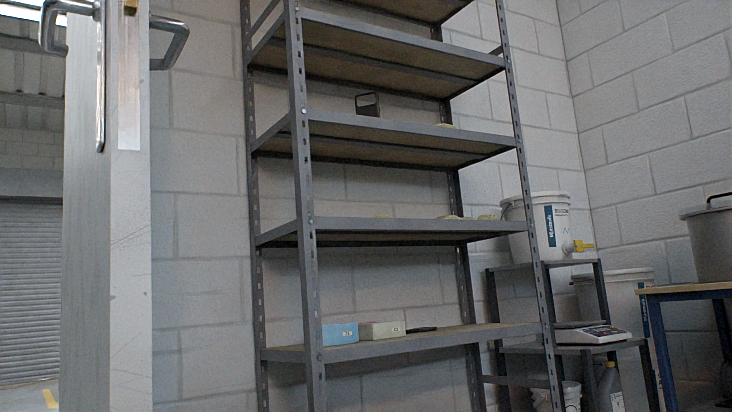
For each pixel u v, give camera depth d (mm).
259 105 1821
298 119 1424
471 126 2351
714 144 2208
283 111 1866
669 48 2375
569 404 1905
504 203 2154
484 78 2057
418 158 2015
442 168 2171
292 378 1690
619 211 2553
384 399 1850
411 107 2190
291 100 1450
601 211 2633
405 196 2077
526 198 1844
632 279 2142
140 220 623
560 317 2410
